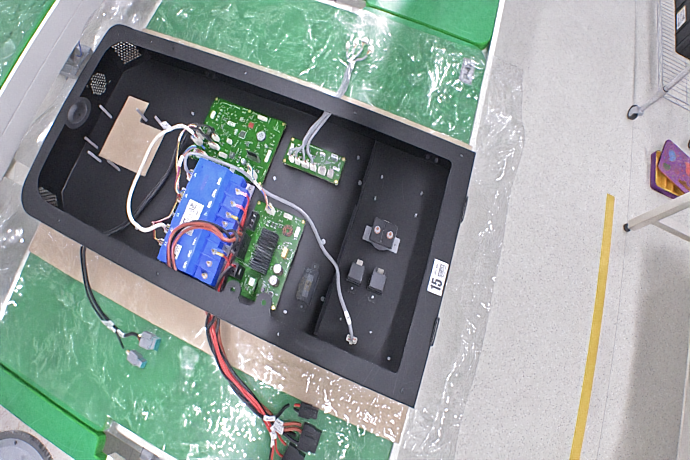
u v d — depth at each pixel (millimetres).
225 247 722
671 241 1578
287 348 593
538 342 1465
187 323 699
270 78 724
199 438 648
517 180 1649
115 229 730
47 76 975
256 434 652
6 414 647
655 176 1623
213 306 609
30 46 893
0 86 856
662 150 1655
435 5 906
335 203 760
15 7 923
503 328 1481
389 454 647
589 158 1683
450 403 1407
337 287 660
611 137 1716
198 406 663
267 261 709
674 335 1466
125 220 750
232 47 869
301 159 773
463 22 893
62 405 657
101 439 652
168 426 653
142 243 737
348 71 803
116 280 719
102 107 777
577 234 1585
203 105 820
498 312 1497
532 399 1408
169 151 791
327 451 646
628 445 1354
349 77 828
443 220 649
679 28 1552
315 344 595
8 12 919
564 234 1585
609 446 1355
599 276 1535
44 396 668
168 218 751
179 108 819
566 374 1431
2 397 656
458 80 846
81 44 1782
